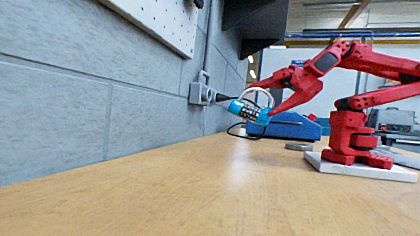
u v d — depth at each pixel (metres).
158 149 0.463
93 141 0.322
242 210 0.193
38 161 0.247
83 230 0.143
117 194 0.208
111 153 0.361
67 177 0.244
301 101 0.352
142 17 0.363
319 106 2.700
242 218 0.178
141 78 0.415
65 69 0.268
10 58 0.211
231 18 0.874
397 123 2.241
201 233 0.151
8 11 0.203
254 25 1.120
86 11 0.283
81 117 0.297
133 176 0.267
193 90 0.634
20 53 0.217
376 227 0.177
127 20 0.359
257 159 0.434
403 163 0.471
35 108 0.238
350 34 2.542
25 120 0.229
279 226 0.169
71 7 0.262
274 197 0.231
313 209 0.206
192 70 0.650
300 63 2.750
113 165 0.310
